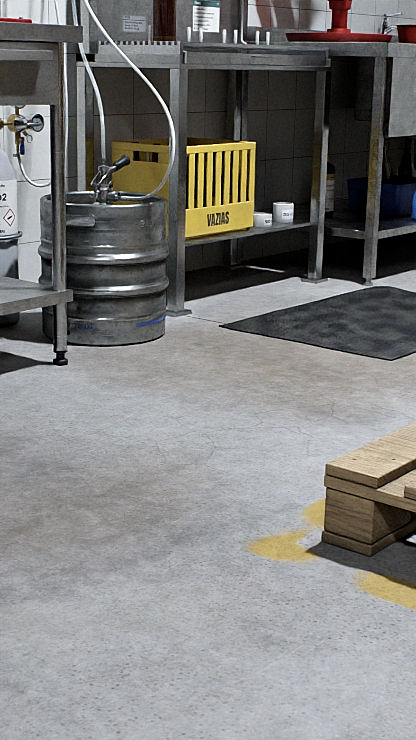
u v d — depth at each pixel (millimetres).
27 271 3715
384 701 1434
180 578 1765
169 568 1799
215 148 3695
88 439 2404
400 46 3960
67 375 2890
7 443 2369
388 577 1783
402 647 1569
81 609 1658
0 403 2643
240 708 1412
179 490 2128
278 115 4641
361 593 1727
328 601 1699
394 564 1830
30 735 1346
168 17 3898
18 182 3616
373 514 1839
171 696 1435
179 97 3423
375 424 2546
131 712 1398
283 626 1620
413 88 4094
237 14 4185
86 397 2705
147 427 2492
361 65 4772
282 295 3952
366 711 1411
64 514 2004
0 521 1968
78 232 3112
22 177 3625
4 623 1612
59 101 2806
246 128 4392
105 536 1915
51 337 3250
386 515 1874
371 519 1840
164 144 3935
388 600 1706
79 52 3720
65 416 2557
